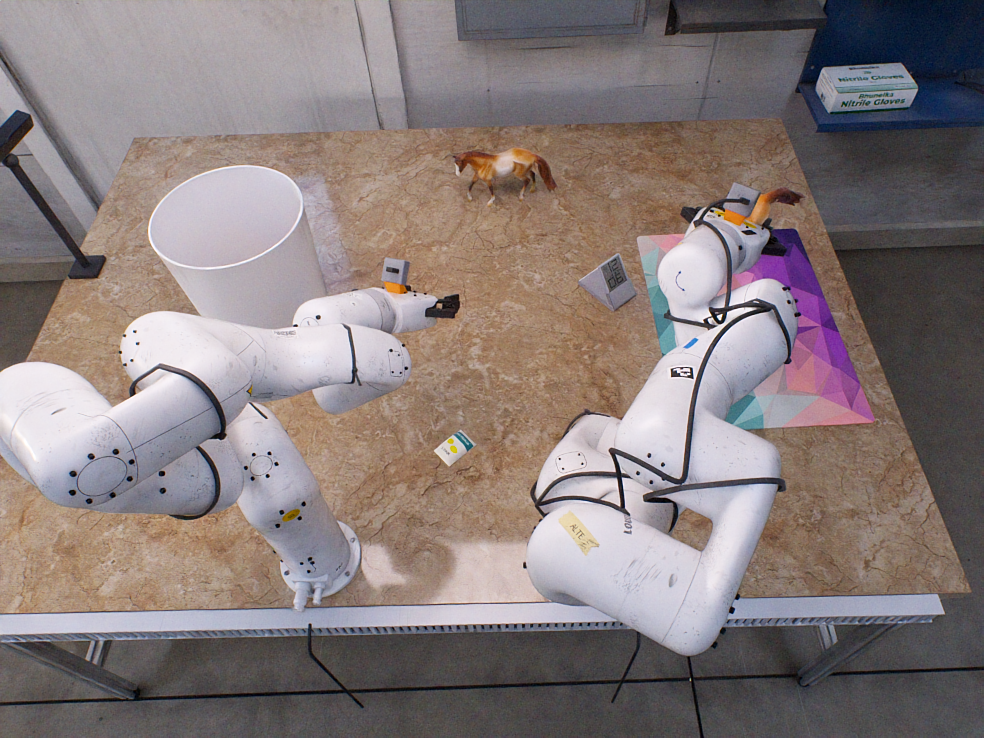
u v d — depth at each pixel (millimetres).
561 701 1639
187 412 632
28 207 2243
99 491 602
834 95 1823
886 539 1115
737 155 1683
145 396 608
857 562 1095
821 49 1872
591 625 1074
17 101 1922
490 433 1249
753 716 1610
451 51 1860
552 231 1547
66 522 1169
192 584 1102
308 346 800
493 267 1487
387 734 1608
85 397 623
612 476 778
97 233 1581
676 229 1540
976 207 2355
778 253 962
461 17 1686
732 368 706
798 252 1486
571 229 1549
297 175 1682
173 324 678
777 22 1646
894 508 1146
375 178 1668
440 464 1215
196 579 1106
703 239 821
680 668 1675
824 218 2376
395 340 895
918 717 1600
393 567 1109
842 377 1296
